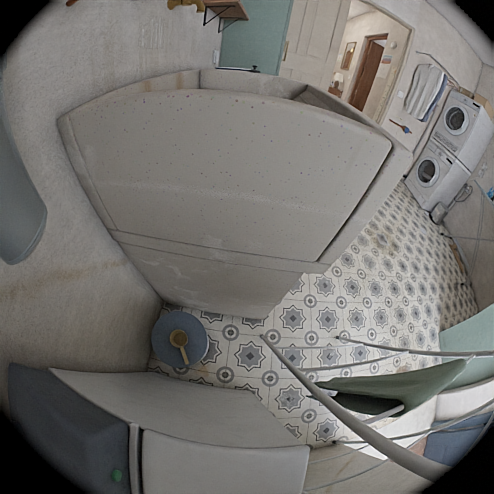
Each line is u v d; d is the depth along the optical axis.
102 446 0.051
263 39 0.710
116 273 0.418
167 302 0.782
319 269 0.398
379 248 1.220
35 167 0.131
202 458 0.107
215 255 0.387
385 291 0.988
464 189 1.312
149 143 0.194
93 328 0.302
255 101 0.155
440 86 0.744
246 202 0.264
